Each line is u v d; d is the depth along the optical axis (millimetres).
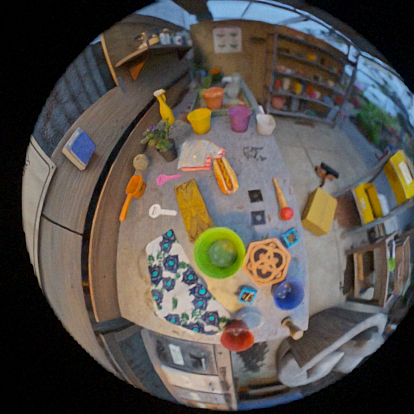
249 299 281
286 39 771
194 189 398
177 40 374
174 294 290
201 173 489
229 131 599
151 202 444
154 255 351
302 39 540
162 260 346
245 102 749
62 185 134
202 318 268
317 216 1057
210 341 230
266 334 236
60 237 109
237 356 618
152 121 624
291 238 348
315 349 289
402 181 331
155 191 465
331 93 1591
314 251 1091
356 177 1469
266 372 424
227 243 373
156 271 322
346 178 1461
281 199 400
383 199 1019
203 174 486
